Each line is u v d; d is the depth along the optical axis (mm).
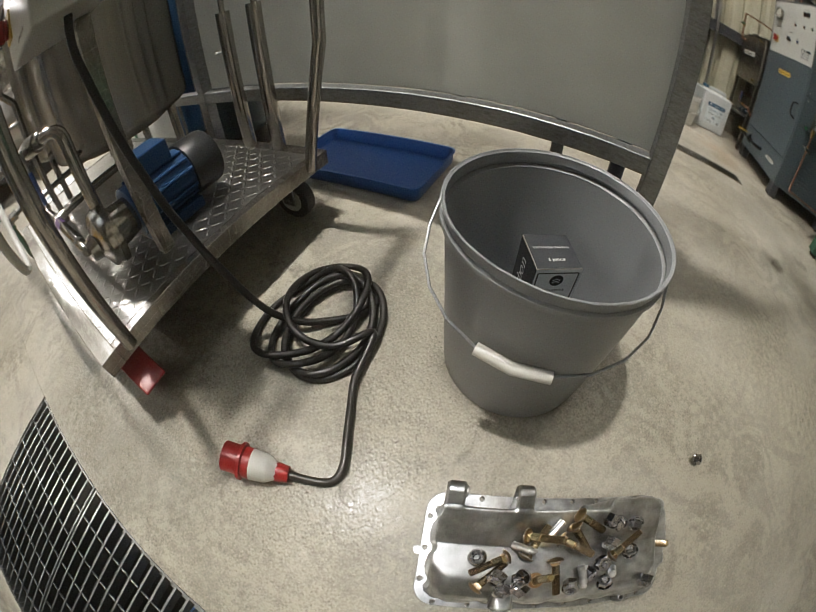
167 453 552
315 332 726
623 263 513
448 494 412
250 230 946
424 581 433
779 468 437
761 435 503
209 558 438
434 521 485
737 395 578
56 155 500
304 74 739
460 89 628
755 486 434
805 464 412
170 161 572
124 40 414
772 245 952
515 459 557
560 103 554
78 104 426
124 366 525
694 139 1608
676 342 683
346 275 748
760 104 1217
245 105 773
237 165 804
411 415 615
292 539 476
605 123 536
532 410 570
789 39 581
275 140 809
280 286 808
